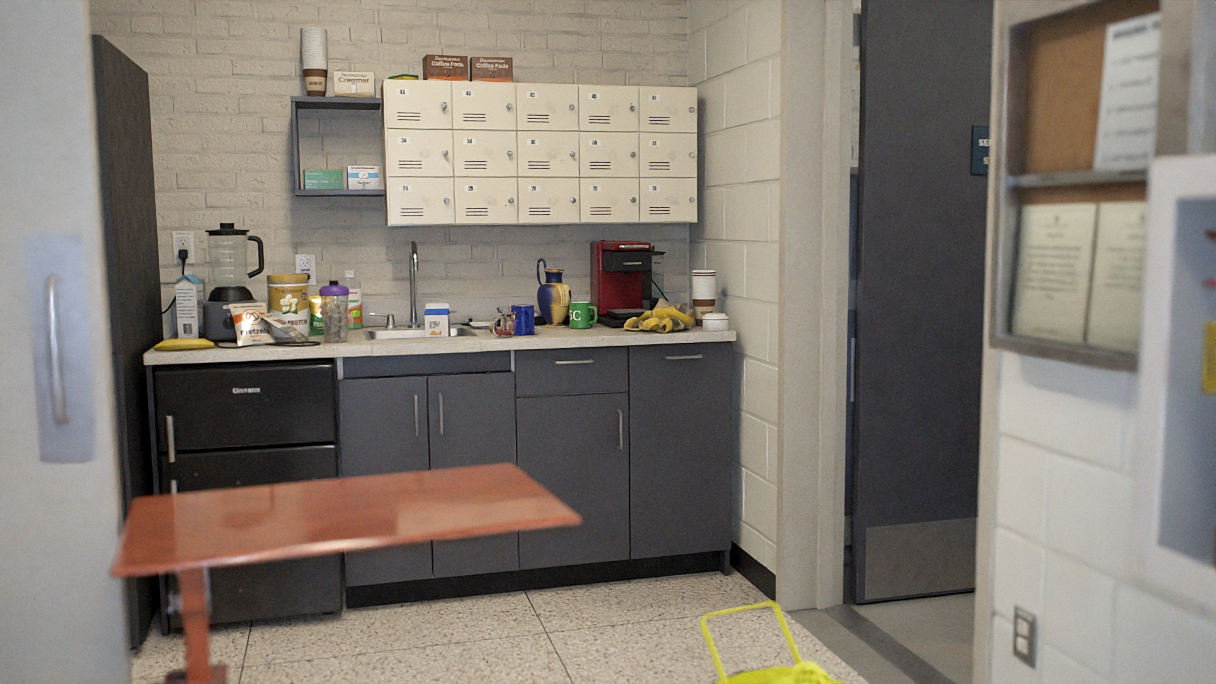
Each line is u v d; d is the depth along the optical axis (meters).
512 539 3.531
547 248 4.071
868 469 3.423
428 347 3.351
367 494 1.989
